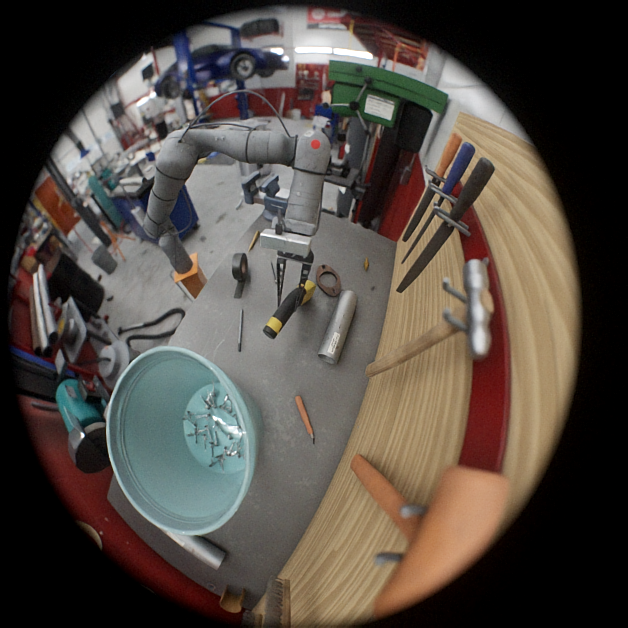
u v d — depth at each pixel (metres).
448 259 0.279
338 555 0.177
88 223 1.573
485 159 0.110
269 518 0.363
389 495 0.139
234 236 1.999
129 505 0.313
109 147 4.116
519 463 0.050
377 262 0.711
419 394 0.248
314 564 0.204
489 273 0.148
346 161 0.860
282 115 4.852
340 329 0.526
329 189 2.442
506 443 0.070
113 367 0.891
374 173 1.241
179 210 1.667
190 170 0.298
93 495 0.263
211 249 1.924
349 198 1.562
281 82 3.693
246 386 0.519
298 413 0.492
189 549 0.254
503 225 0.131
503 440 0.072
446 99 0.297
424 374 0.257
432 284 0.328
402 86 0.353
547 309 0.064
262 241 0.309
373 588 0.080
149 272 1.819
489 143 0.135
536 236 0.077
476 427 0.107
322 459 0.439
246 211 2.194
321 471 0.425
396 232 0.929
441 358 0.226
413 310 0.391
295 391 0.517
